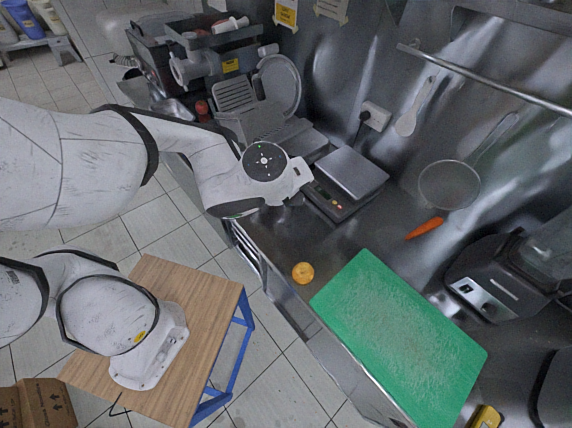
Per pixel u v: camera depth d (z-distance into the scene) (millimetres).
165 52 1205
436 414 589
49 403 1108
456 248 889
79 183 196
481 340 707
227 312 725
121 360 574
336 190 973
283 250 850
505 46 597
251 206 408
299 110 1313
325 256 844
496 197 787
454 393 616
